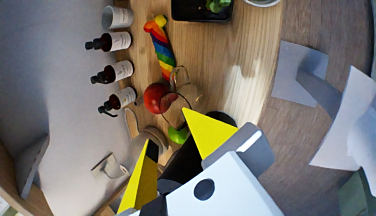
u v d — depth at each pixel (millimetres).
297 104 825
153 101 285
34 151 164
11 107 120
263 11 167
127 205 70
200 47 257
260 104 248
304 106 795
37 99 191
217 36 231
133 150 365
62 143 276
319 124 755
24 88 150
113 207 523
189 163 173
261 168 51
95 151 400
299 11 523
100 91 377
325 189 848
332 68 539
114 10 231
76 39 249
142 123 464
